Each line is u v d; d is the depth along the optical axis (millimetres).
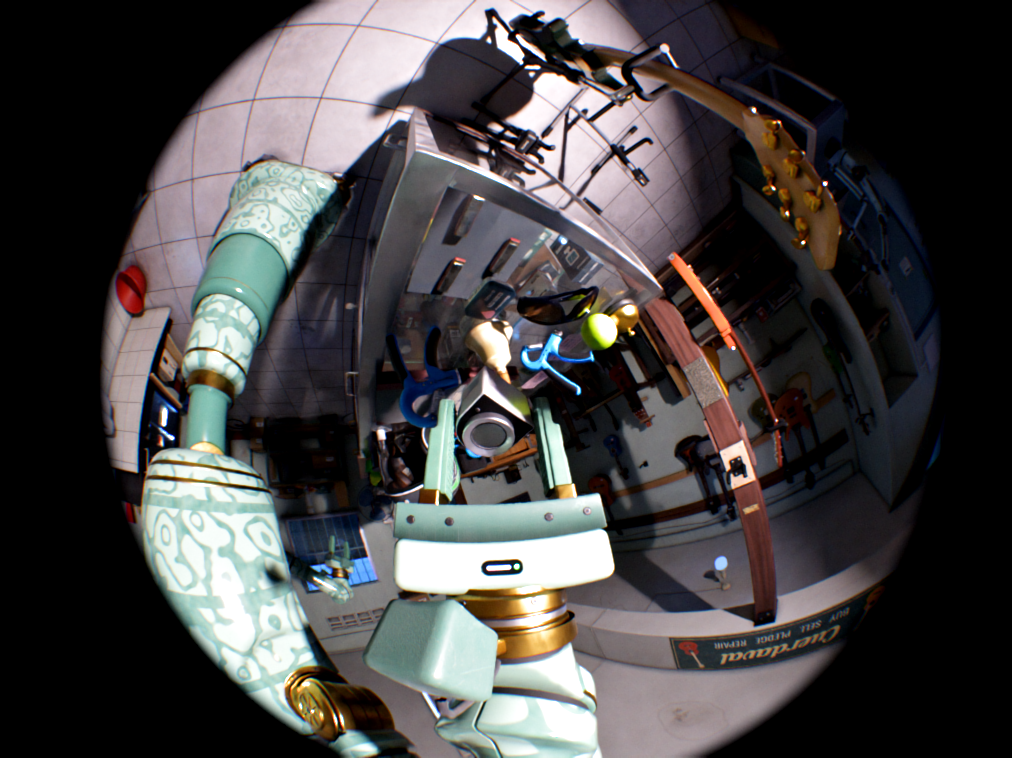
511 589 78
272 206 286
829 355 869
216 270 183
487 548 95
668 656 559
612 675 658
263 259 294
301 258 444
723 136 691
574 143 789
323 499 1936
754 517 546
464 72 389
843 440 795
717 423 726
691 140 765
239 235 226
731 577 1030
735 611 496
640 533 2522
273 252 324
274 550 151
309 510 1676
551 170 910
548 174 709
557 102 583
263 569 110
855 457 634
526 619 67
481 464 965
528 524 106
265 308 324
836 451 853
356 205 718
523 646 55
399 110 448
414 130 178
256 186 249
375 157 578
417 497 563
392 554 2079
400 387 398
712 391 742
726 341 800
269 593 91
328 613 1148
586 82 220
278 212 307
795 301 1256
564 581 85
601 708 377
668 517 2254
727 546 1467
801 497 1089
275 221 303
